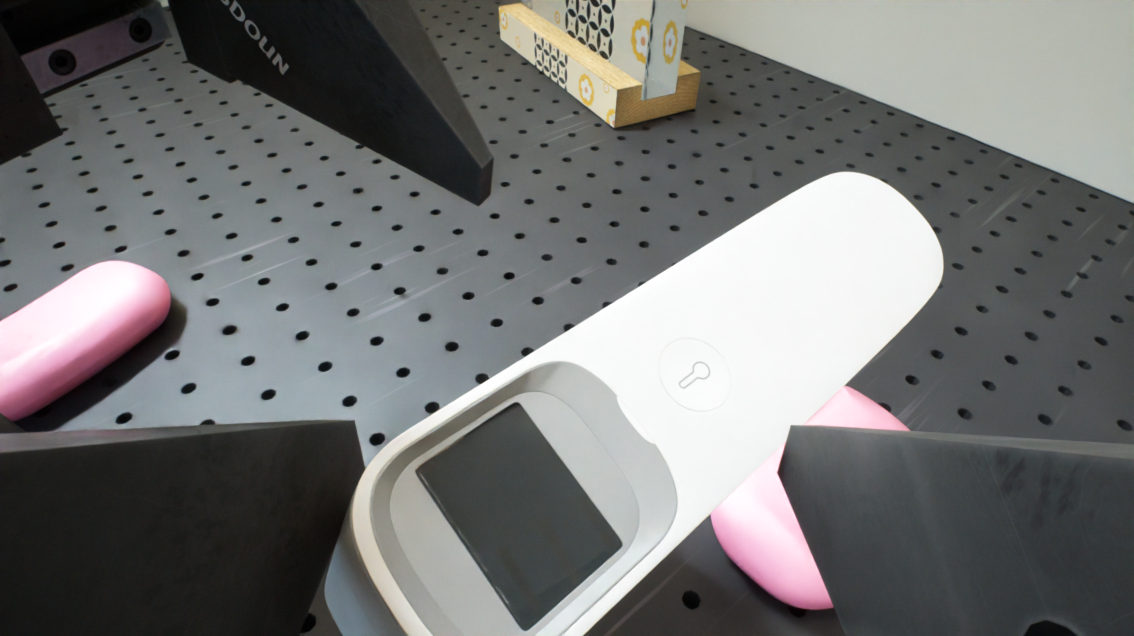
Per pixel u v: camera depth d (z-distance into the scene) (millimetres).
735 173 401
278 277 310
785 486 100
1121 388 275
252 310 292
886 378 275
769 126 452
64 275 306
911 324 301
